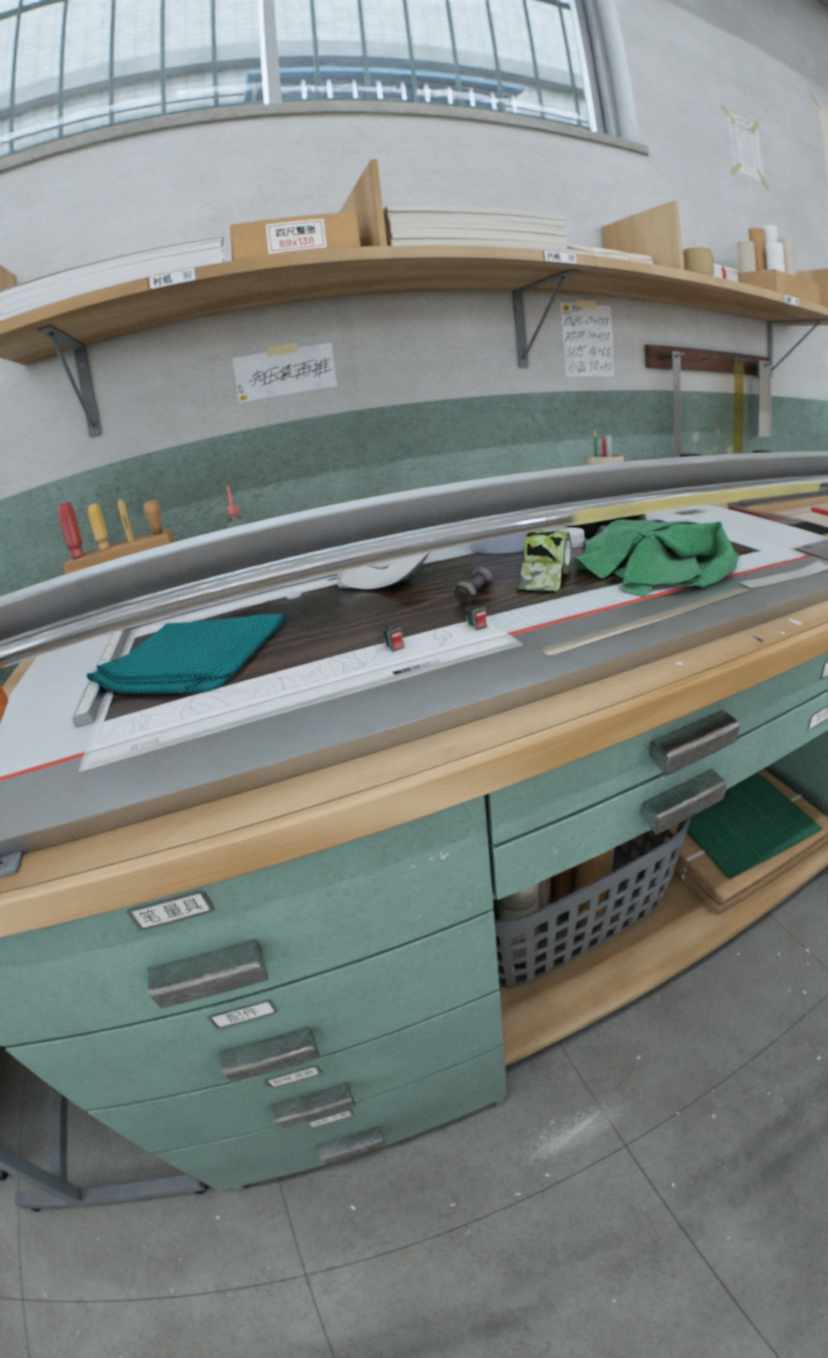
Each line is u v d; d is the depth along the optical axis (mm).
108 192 641
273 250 645
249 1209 641
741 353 1307
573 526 840
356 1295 513
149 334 803
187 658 546
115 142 593
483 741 413
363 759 408
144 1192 610
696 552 645
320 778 392
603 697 450
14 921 292
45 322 552
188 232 742
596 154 922
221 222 757
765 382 1321
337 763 405
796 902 1105
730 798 1195
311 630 599
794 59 878
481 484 354
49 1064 374
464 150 839
